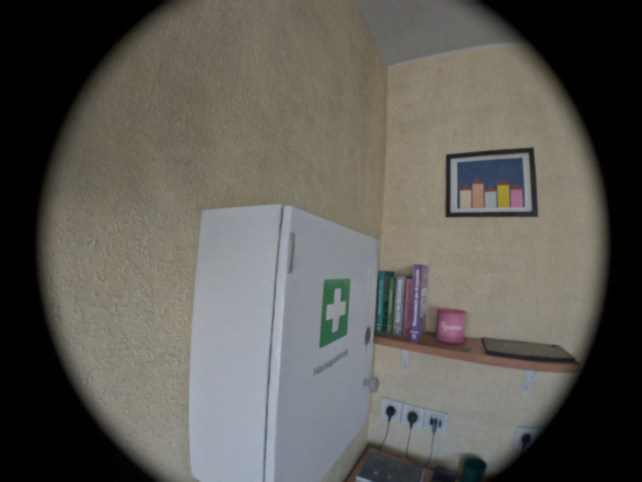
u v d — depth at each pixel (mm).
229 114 356
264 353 247
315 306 294
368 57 866
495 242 823
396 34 904
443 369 862
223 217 299
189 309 311
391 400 930
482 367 799
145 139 256
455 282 876
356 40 768
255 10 382
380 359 980
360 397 439
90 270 215
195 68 301
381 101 999
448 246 900
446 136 937
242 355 262
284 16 449
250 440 246
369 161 879
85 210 209
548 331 711
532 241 764
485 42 858
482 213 835
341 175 686
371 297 472
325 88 598
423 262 939
